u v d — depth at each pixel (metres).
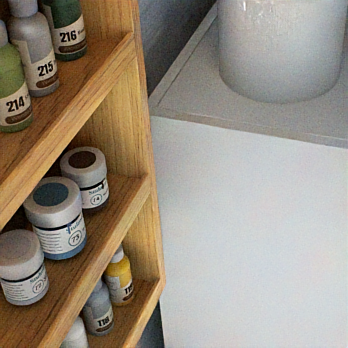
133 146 0.547
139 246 0.623
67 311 0.459
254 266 0.670
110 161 0.568
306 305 0.678
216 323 0.749
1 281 0.455
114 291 0.614
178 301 0.749
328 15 0.557
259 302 0.701
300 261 0.643
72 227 0.482
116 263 0.599
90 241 0.515
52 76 0.432
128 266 0.606
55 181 0.491
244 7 0.555
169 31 0.773
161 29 0.749
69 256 0.495
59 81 0.450
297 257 0.641
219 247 0.671
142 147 0.545
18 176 0.369
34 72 0.424
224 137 0.583
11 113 0.399
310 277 0.651
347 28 0.692
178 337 0.792
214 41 0.689
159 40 0.749
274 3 0.541
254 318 0.720
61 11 0.444
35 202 0.475
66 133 0.412
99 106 0.534
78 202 0.478
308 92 0.595
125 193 0.554
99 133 0.552
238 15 0.564
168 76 0.644
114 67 0.459
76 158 0.519
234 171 0.603
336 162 0.557
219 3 0.586
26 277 0.454
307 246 0.627
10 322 0.462
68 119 0.411
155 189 0.581
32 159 0.380
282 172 0.584
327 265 0.633
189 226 0.668
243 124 0.579
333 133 0.562
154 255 0.623
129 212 0.534
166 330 0.792
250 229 0.640
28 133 0.408
